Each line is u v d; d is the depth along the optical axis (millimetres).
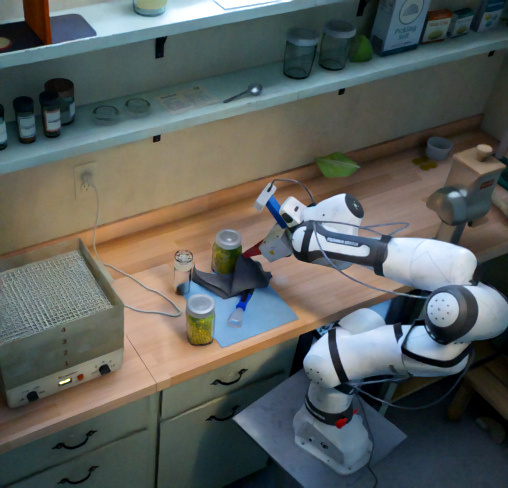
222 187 2303
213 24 1649
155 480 2200
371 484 2591
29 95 1755
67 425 1725
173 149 2096
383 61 2085
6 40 1505
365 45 2055
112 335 1704
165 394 1879
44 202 1994
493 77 2616
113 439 1926
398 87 2398
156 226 2247
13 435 1665
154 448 2066
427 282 1474
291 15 1982
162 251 2161
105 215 2137
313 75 2007
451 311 1349
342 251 1583
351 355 1574
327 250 1611
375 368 1558
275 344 1950
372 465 1830
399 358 1496
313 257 1643
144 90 1910
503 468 2659
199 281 2051
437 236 2187
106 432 1862
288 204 1797
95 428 1824
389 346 1516
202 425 2087
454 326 1350
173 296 2020
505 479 2625
